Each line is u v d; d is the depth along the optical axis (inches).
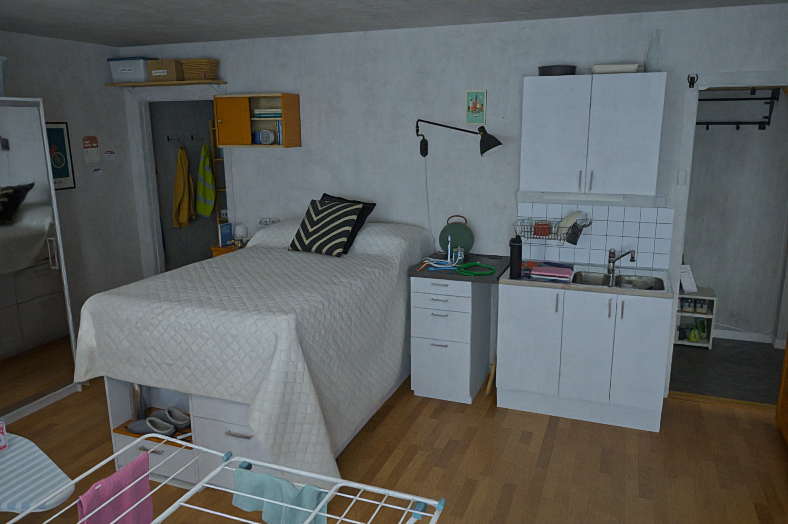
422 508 57.39
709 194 196.50
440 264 158.42
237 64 185.40
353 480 124.13
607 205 155.15
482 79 159.87
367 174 177.70
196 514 113.66
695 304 199.00
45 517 113.11
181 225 230.77
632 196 151.98
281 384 101.23
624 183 139.77
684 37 141.17
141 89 200.46
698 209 198.62
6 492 62.02
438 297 151.18
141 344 114.93
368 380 136.43
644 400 139.44
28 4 128.38
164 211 225.54
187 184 225.01
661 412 152.22
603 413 146.06
